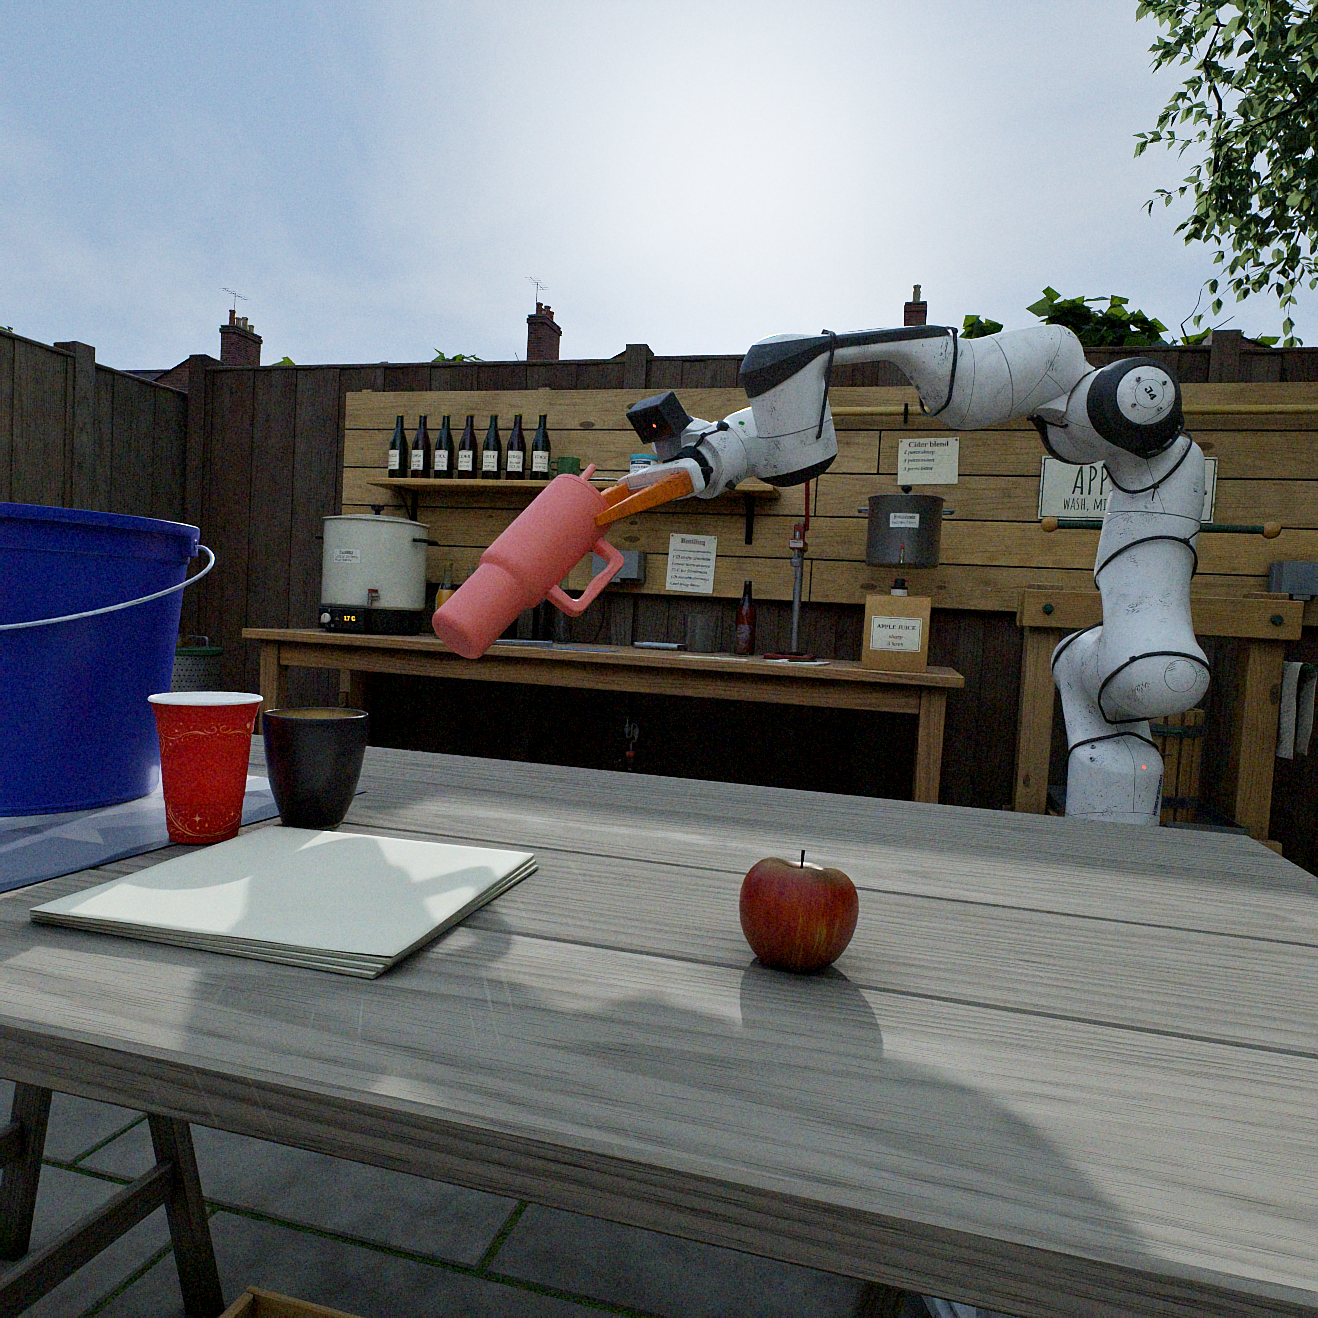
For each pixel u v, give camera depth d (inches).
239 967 18.44
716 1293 51.60
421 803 34.49
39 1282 39.83
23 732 28.77
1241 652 94.93
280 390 144.49
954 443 116.64
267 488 145.96
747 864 28.40
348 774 29.99
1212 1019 18.55
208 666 125.60
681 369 127.68
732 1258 54.50
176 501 149.12
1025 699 98.39
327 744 29.04
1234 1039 17.66
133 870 24.40
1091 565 113.07
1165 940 23.33
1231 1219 12.08
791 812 36.47
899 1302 37.78
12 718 28.56
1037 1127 14.09
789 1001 18.27
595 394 128.94
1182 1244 11.52
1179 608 43.19
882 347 43.44
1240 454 108.48
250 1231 54.48
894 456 118.71
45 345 124.56
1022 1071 15.87
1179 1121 14.49
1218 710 111.75
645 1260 53.92
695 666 99.01
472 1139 13.50
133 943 19.38
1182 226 166.60
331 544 117.40
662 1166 12.75
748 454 46.08
